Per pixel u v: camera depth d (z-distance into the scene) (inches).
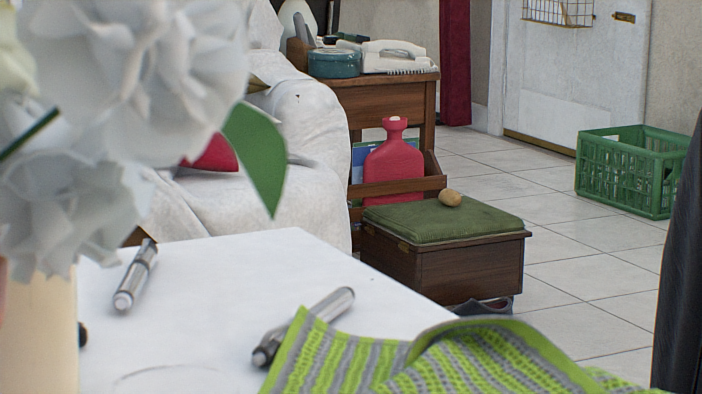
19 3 101.45
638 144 191.97
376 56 141.21
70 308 26.25
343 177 129.05
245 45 15.68
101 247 17.95
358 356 29.46
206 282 34.89
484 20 230.68
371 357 29.41
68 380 26.43
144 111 14.58
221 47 15.10
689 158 89.86
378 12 264.63
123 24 14.81
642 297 142.79
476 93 235.40
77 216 17.22
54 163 17.47
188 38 14.72
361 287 34.69
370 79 139.64
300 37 142.64
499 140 225.89
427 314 32.64
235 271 35.89
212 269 36.04
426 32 248.72
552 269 152.47
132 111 14.65
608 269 152.80
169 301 33.31
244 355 29.69
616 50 199.41
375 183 138.88
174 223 112.50
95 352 29.71
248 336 30.90
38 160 17.41
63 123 16.96
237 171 118.22
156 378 28.25
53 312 25.76
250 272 35.83
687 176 89.99
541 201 184.14
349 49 142.05
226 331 31.21
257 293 34.06
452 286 129.90
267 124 16.94
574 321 134.77
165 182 113.07
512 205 181.66
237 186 117.53
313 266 36.46
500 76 226.70
